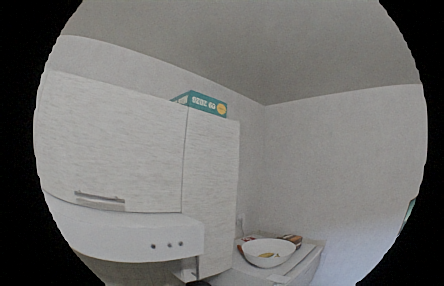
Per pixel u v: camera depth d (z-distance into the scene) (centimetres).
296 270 64.2
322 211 108.4
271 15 57.7
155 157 54.7
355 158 100.0
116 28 59.0
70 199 30.2
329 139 116.6
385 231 63.1
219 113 77.2
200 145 68.0
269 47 79.3
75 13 29.4
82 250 19.5
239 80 116.7
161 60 93.2
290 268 67.3
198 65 99.9
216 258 66.1
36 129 20.2
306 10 50.7
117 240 29.8
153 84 89.6
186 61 95.5
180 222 47.0
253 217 137.8
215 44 80.0
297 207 122.9
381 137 87.2
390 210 67.5
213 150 72.2
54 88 27.9
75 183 33.2
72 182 32.4
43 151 23.7
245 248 84.0
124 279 53.5
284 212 129.1
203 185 67.0
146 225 38.3
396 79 71.5
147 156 52.7
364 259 65.7
